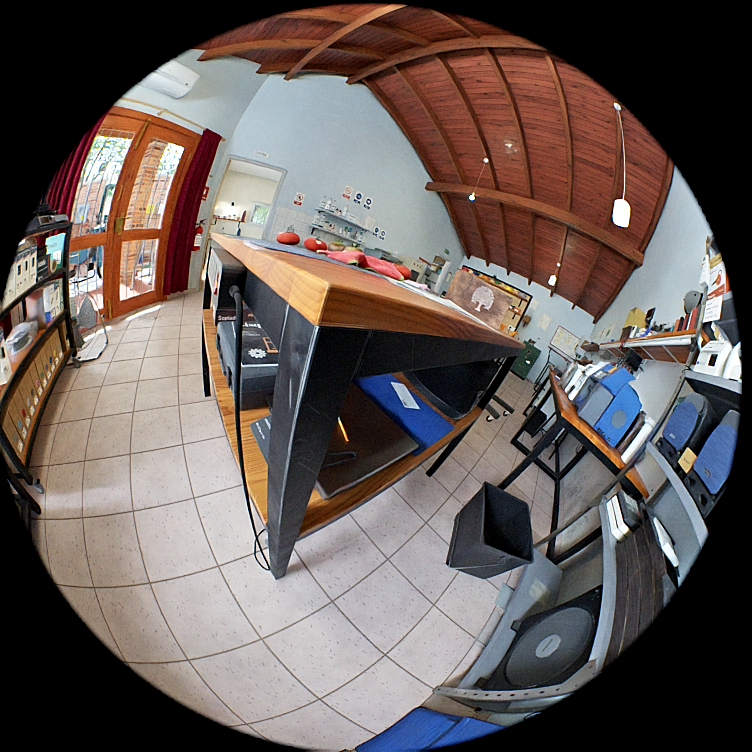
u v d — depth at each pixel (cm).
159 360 113.6
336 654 33.0
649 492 34.2
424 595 60.1
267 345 56.1
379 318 12.4
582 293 342.3
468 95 104.9
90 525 22.1
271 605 43.0
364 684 22.7
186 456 75.6
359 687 21.3
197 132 83.2
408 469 50.5
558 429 76.6
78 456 35.3
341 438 45.2
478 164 243.5
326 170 244.3
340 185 275.3
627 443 57.5
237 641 26.0
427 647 38.5
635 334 93.0
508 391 348.0
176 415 89.5
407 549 78.7
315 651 32.4
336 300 9.7
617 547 24.7
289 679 19.4
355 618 47.4
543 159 143.5
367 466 41.1
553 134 88.8
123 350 100.4
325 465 37.2
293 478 17.8
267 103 114.1
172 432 80.7
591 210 154.4
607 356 189.4
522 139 128.7
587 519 75.3
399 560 73.2
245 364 45.4
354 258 41.8
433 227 458.9
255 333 59.6
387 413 67.5
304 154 207.2
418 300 18.1
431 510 101.3
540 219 268.5
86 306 61.4
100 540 21.9
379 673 27.6
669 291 52.5
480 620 48.7
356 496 39.6
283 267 11.8
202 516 59.0
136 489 49.4
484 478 135.0
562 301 426.2
